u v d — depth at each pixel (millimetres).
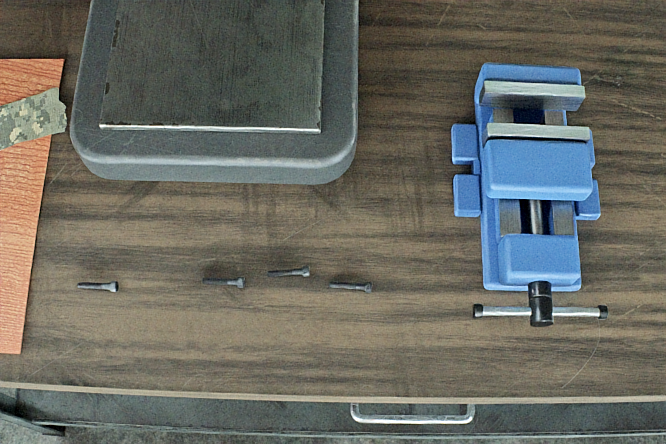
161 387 706
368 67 825
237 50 758
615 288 752
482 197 766
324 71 763
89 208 762
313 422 1306
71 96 803
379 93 815
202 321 728
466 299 744
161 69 748
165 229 757
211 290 738
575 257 709
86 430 1464
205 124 730
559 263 706
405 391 713
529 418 1319
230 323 728
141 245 751
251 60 755
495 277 737
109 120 728
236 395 715
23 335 716
